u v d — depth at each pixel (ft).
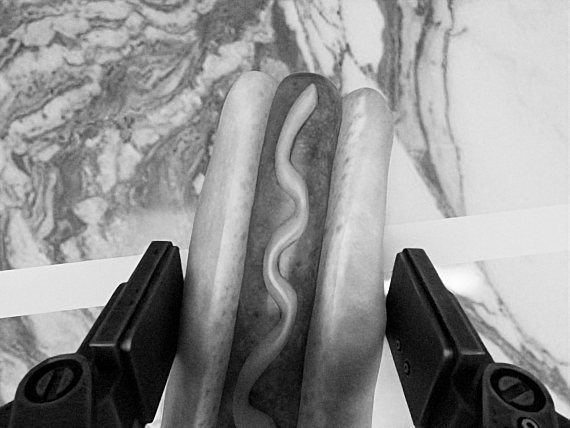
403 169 0.468
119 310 0.255
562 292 0.462
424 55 0.476
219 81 0.472
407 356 0.310
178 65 0.473
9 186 0.463
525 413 0.207
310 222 0.324
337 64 0.474
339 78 0.473
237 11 0.477
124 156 0.466
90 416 0.196
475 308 0.460
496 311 0.460
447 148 0.470
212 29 0.475
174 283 0.332
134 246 0.461
